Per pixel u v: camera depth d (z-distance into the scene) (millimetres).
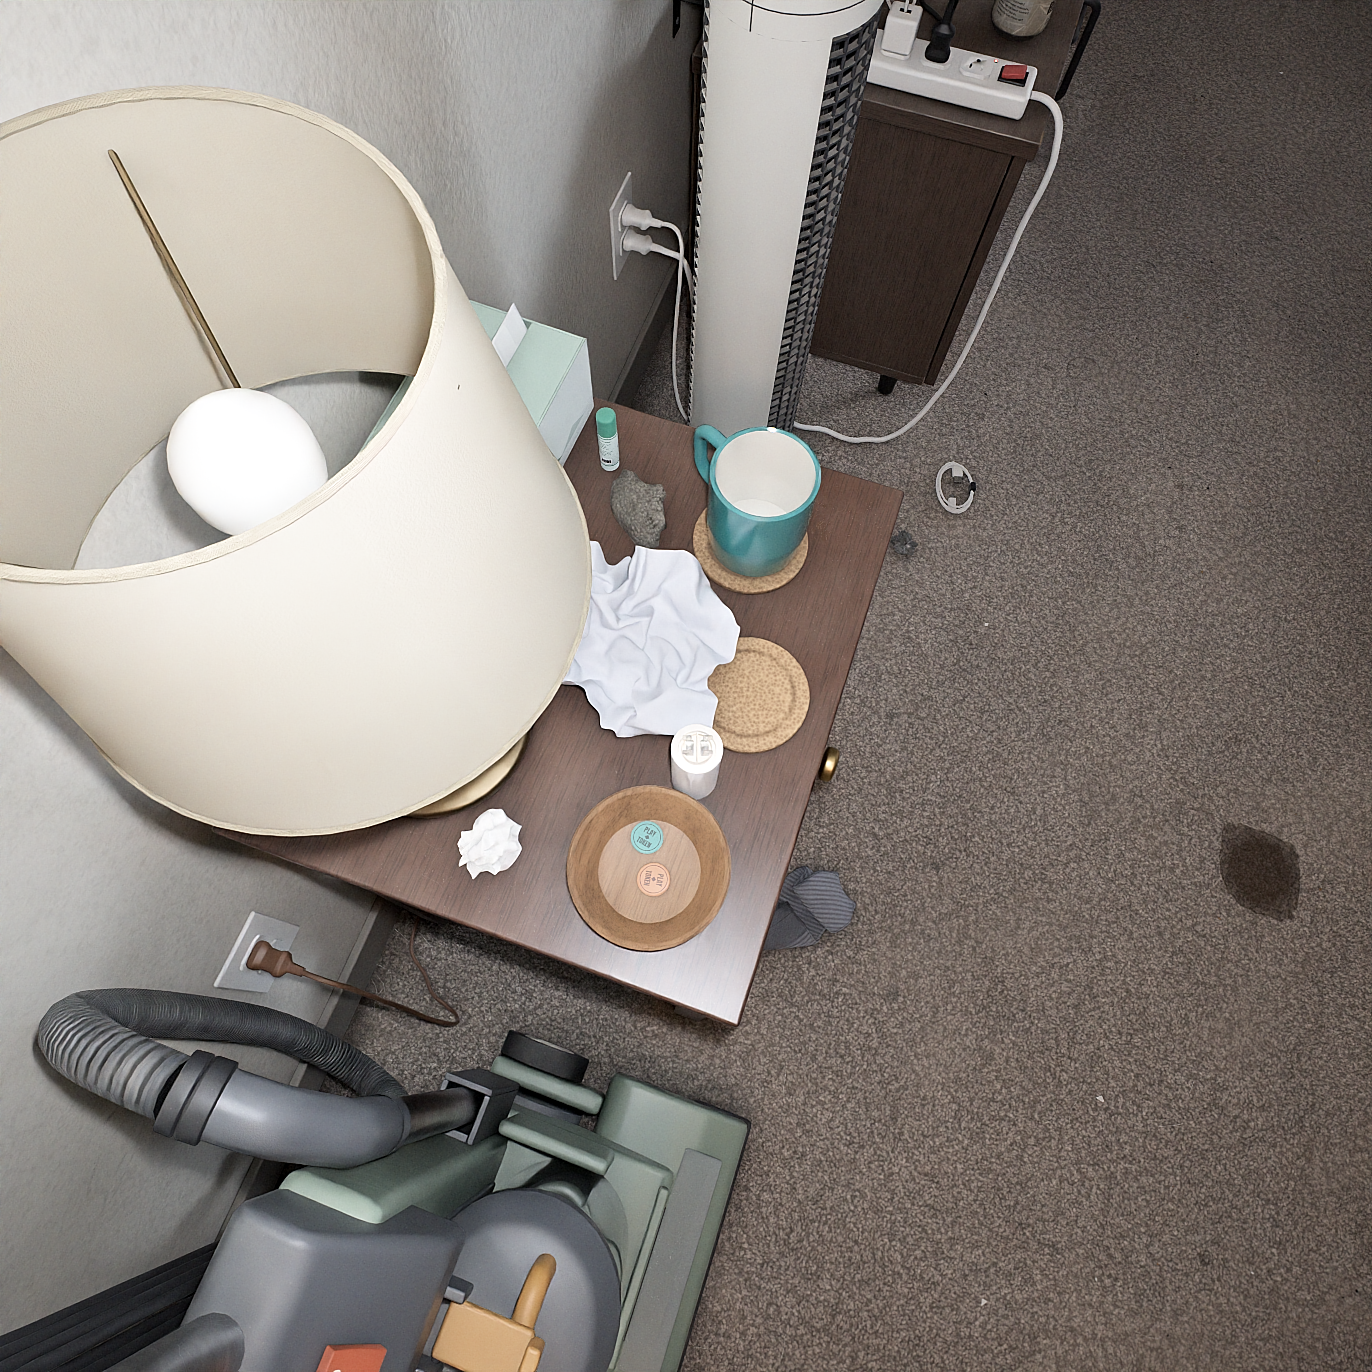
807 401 1535
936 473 1488
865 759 1316
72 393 443
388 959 1211
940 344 1343
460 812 686
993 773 1311
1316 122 1775
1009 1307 1082
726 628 729
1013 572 1426
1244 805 1299
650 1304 1004
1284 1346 1074
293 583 302
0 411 406
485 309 754
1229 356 1577
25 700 520
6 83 402
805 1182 1125
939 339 1360
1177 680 1365
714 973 654
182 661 315
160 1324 494
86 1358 432
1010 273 1637
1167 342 1587
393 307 464
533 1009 1191
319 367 530
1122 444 1512
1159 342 1587
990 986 1208
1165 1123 1154
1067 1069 1174
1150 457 1503
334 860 679
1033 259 1649
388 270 429
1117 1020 1196
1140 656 1378
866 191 1161
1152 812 1294
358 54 615
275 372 525
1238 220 1686
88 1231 768
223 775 389
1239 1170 1137
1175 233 1674
